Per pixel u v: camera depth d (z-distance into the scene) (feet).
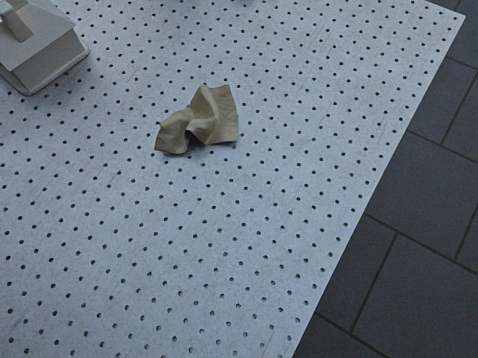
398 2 2.481
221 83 2.283
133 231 1.973
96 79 2.292
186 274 1.897
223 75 2.302
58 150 2.133
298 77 2.295
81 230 1.977
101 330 1.814
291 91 2.262
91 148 2.137
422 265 4.837
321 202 2.024
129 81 2.288
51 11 2.080
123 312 1.839
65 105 2.231
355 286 4.748
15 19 1.942
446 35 2.389
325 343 4.529
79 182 2.068
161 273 1.900
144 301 1.855
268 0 2.496
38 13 2.042
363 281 4.769
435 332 4.575
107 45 2.376
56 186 2.060
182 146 2.109
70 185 2.093
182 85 2.279
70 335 1.808
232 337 1.798
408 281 4.770
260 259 1.921
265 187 2.054
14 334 1.813
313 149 2.131
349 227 1.977
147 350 1.783
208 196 2.037
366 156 2.115
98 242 1.955
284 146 2.138
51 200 2.033
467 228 4.999
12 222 1.994
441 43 2.370
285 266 1.909
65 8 2.471
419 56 2.339
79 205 2.023
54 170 2.092
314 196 2.035
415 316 4.633
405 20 2.432
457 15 2.440
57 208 2.018
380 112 2.210
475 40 6.009
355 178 2.070
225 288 1.873
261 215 2.000
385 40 2.382
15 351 1.789
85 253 1.937
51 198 2.037
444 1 6.273
